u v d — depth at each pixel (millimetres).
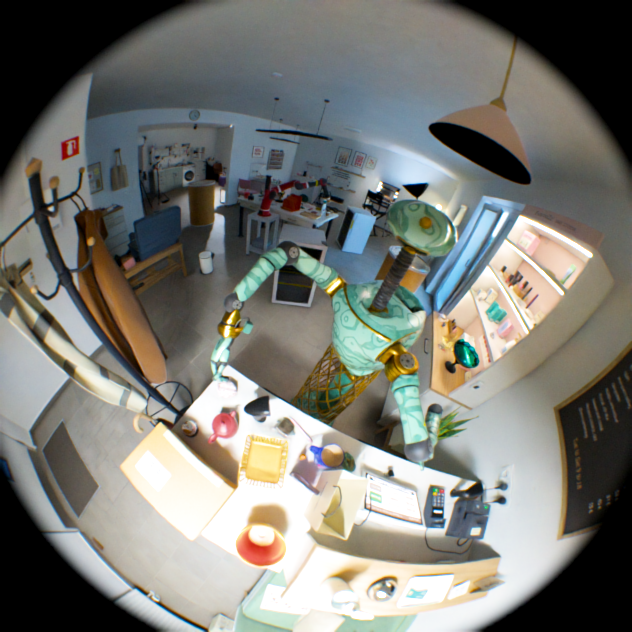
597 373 249
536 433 464
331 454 615
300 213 2667
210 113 2142
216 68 598
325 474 519
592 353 303
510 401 741
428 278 3786
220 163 6144
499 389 837
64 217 507
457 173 2935
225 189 4043
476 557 255
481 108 169
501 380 801
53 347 211
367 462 620
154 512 660
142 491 266
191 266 2486
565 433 304
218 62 507
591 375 280
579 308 380
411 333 554
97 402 980
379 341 522
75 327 927
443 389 1084
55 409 654
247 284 479
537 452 400
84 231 269
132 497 653
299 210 2835
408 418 420
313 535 401
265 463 547
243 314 2142
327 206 6097
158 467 334
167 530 604
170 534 591
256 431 618
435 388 1077
